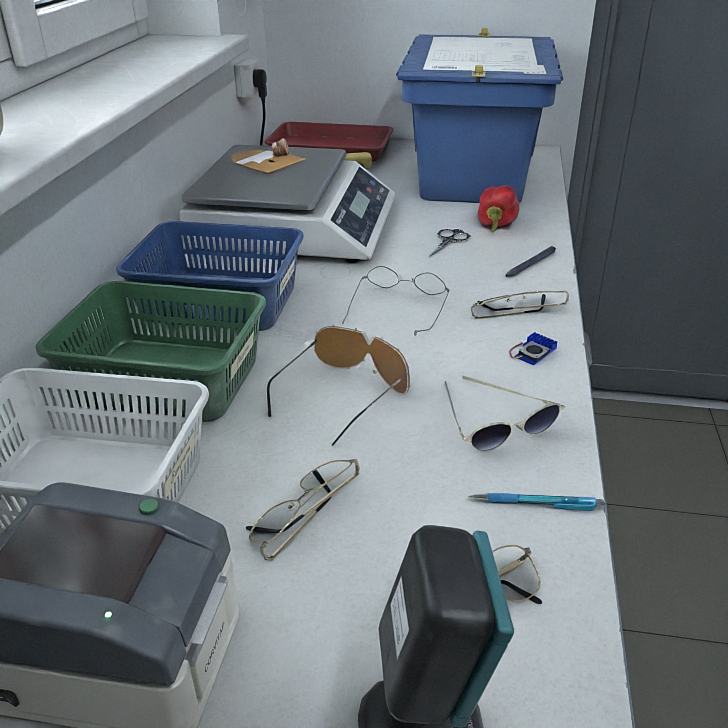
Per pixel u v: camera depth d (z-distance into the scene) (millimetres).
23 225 937
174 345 1063
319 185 1307
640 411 2342
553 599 698
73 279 1061
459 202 1518
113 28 1358
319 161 1413
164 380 841
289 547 754
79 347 982
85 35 1270
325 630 672
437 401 957
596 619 679
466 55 1496
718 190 2022
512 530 771
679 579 1793
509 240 1364
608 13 1822
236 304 1018
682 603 1735
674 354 2309
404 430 908
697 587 1773
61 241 1023
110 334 1050
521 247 1338
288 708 610
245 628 674
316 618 682
